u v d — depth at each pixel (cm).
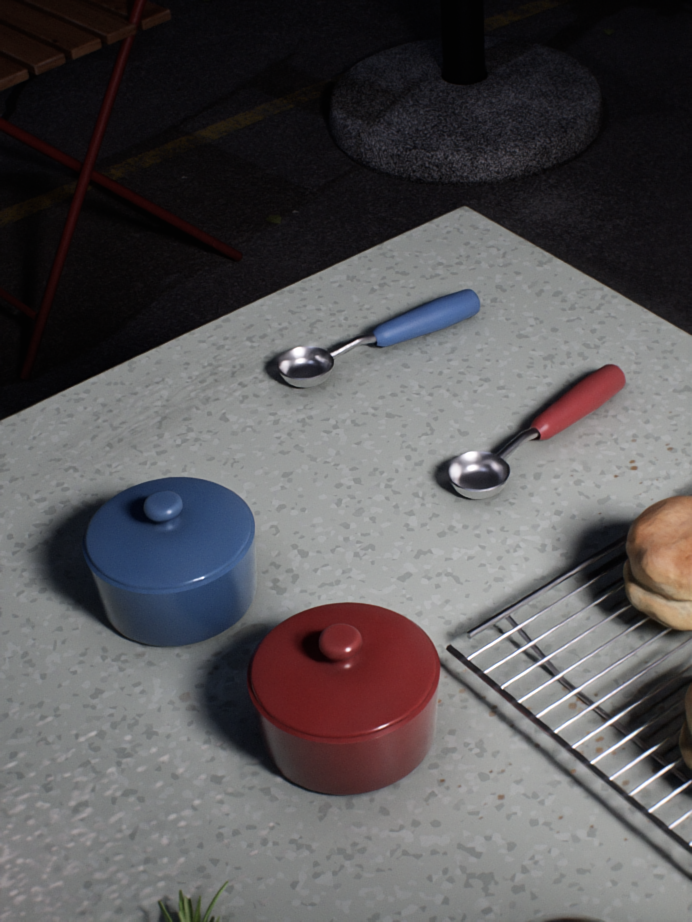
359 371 96.5
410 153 262.1
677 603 74.3
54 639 80.8
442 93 271.8
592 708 72.4
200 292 244.5
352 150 270.6
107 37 211.1
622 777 71.2
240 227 258.5
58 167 279.6
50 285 224.4
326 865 68.8
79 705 77.2
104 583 77.9
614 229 249.9
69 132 289.8
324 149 276.8
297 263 248.7
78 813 72.0
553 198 258.5
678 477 86.8
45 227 263.6
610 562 82.1
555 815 69.9
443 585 81.8
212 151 279.4
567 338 97.5
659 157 266.7
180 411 94.8
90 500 89.1
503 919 65.9
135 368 98.5
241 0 331.0
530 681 76.2
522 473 88.1
